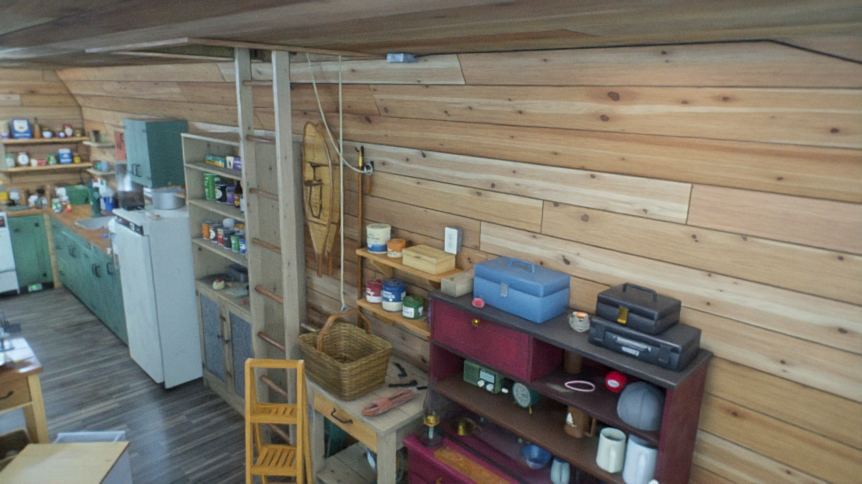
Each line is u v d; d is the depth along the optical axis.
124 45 2.072
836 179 1.483
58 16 1.259
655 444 1.690
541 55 1.848
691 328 1.777
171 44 1.806
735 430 1.810
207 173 3.758
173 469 3.283
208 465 3.323
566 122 1.953
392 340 3.023
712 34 1.303
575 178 2.069
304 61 2.686
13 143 6.101
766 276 1.669
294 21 1.224
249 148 2.919
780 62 1.395
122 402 3.962
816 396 1.630
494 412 2.190
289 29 1.397
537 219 2.219
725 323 1.775
